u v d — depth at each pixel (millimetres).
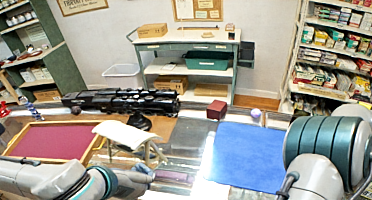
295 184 195
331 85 1506
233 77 1714
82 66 2479
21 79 2424
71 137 826
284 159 227
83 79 2692
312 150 192
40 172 277
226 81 2220
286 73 1876
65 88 2432
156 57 2110
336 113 235
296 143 205
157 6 1581
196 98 2119
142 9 1638
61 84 2346
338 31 1147
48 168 282
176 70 1873
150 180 420
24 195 311
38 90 2536
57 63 2161
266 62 1844
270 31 1526
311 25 1237
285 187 195
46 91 2517
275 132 696
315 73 1492
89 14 1764
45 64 2018
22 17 1683
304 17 1119
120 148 657
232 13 1479
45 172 275
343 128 167
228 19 1546
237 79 2151
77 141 806
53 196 261
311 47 1344
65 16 1809
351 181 175
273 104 2154
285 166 227
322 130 183
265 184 597
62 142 820
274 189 584
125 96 784
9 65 2054
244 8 1399
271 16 1388
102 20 1820
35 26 1937
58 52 2105
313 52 1356
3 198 1281
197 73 1794
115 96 801
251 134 705
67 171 261
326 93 1498
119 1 1586
